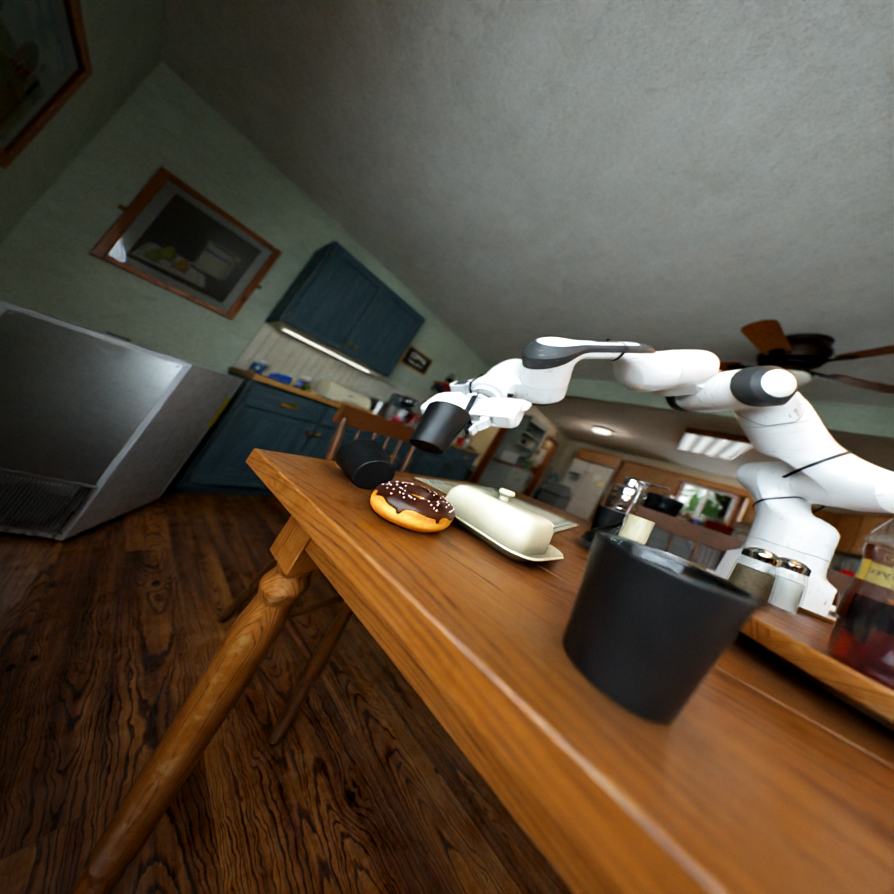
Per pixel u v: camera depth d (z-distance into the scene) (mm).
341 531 227
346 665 775
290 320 1653
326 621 907
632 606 144
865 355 1318
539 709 119
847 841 107
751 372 503
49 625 626
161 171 1311
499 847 514
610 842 92
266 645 359
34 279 1189
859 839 109
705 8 668
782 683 222
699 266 1329
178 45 1139
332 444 852
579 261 1539
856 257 1074
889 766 162
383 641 238
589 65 819
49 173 1085
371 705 690
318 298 1726
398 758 599
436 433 404
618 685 138
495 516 334
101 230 1264
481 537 322
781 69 716
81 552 852
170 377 911
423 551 241
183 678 612
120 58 1003
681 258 1320
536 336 2542
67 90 861
